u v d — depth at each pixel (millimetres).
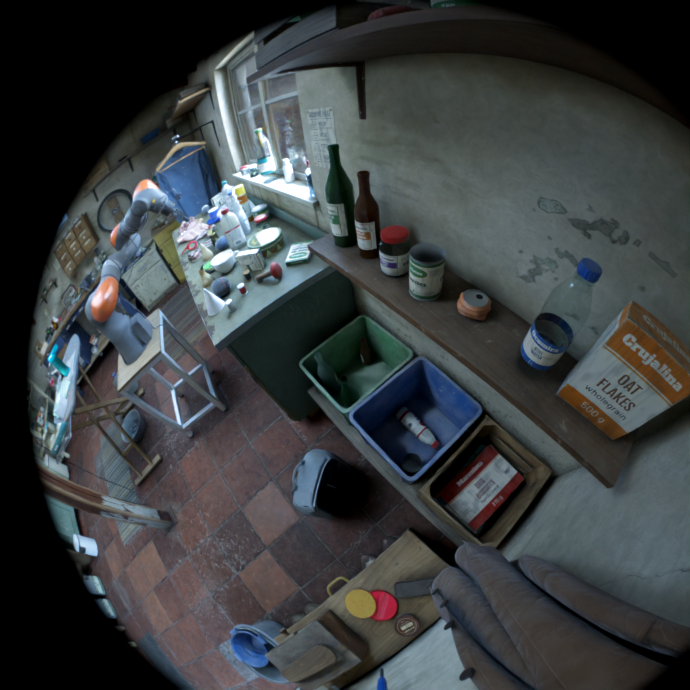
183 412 1567
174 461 1384
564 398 478
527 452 874
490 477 947
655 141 149
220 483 1355
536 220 398
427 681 337
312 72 371
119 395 1597
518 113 263
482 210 464
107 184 877
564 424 458
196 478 1349
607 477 405
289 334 1021
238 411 1595
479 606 265
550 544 536
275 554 1188
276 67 191
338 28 109
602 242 332
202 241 1122
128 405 1518
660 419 420
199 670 622
